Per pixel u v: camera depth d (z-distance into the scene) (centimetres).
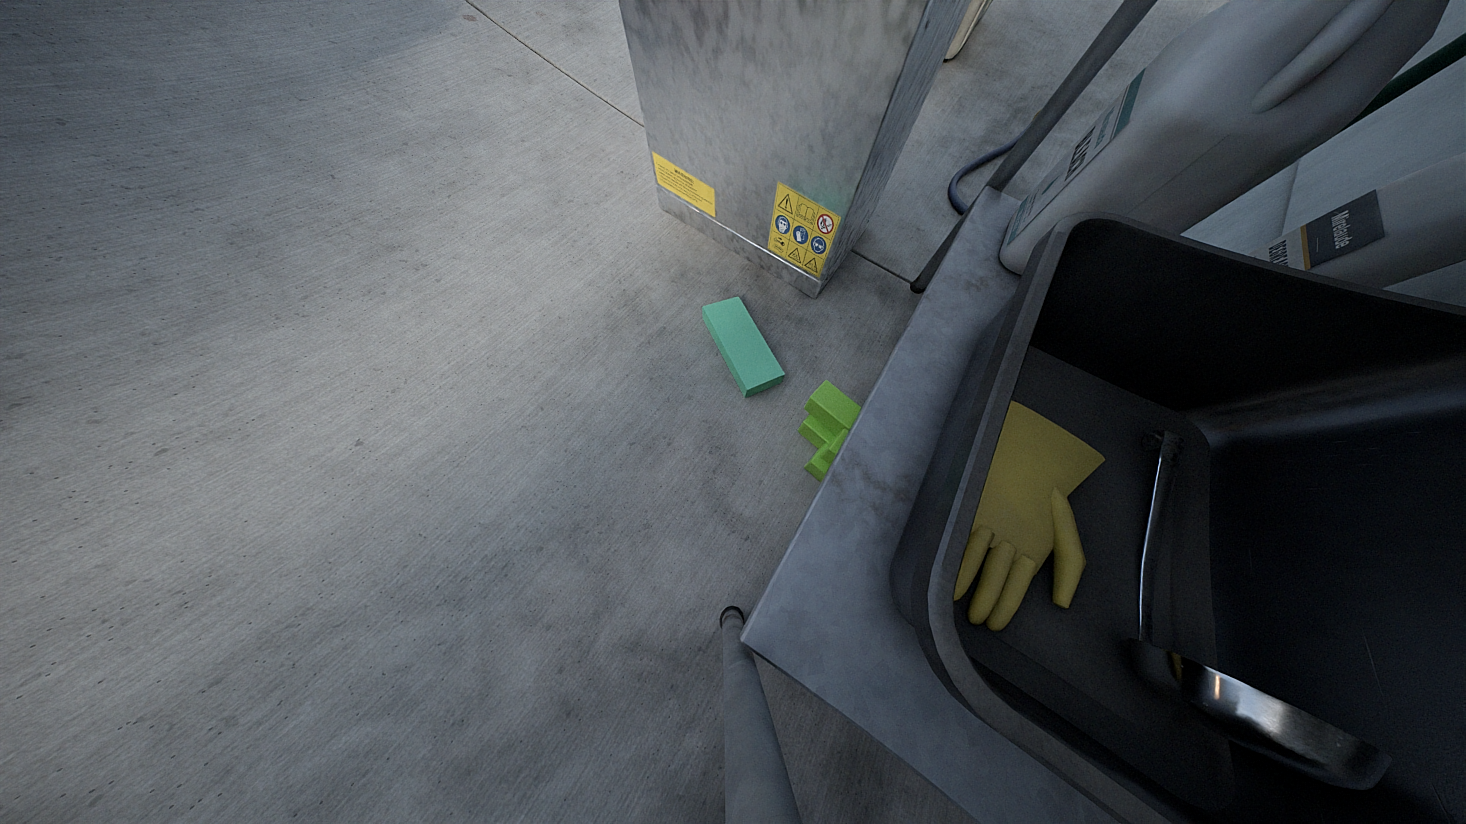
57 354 53.5
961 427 33.0
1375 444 36.4
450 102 80.2
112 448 50.4
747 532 56.1
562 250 71.2
